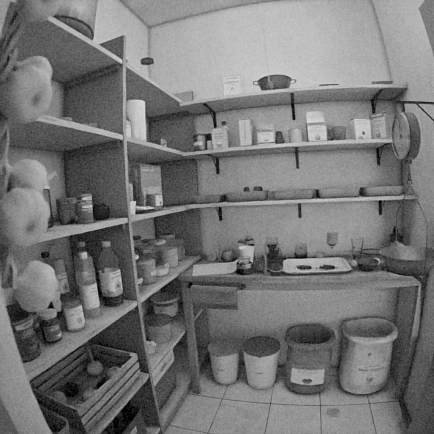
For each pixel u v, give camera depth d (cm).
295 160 175.5
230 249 193.2
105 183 113.2
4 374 14.2
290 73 170.2
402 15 108.7
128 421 115.6
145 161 186.1
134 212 124.0
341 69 160.5
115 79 107.8
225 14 177.2
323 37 160.9
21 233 18.8
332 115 165.8
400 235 150.7
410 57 115.5
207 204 167.4
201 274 156.3
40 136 83.6
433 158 111.0
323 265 153.7
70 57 91.6
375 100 156.6
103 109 110.6
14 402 14.2
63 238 118.2
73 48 85.4
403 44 119.6
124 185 110.6
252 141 165.2
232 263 176.3
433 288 112.5
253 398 157.0
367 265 132.9
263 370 162.4
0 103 18.3
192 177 193.1
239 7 173.8
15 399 14.4
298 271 141.7
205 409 149.3
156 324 145.4
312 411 137.5
